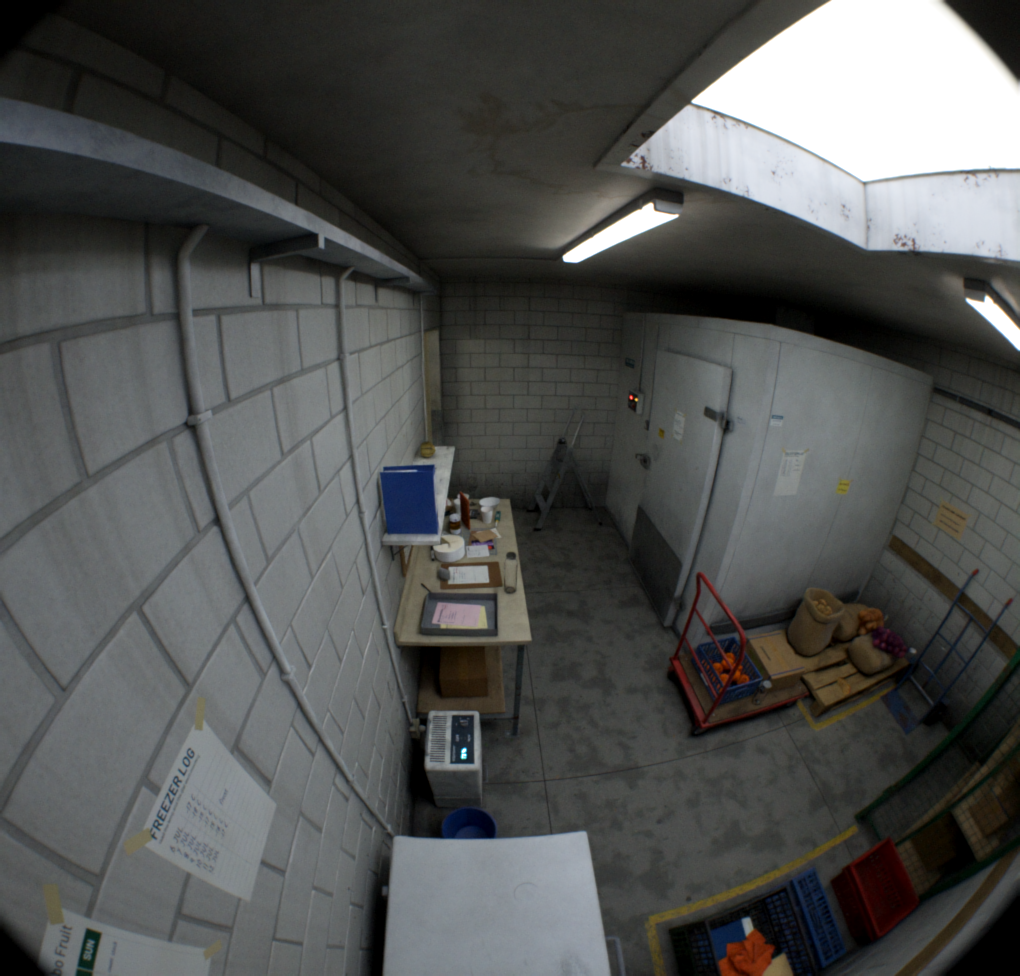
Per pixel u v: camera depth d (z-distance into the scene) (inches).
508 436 170.86
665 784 65.55
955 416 60.05
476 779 56.66
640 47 9.96
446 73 13.72
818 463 76.83
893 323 68.73
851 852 34.95
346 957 18.28
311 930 16.00
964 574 56.33
